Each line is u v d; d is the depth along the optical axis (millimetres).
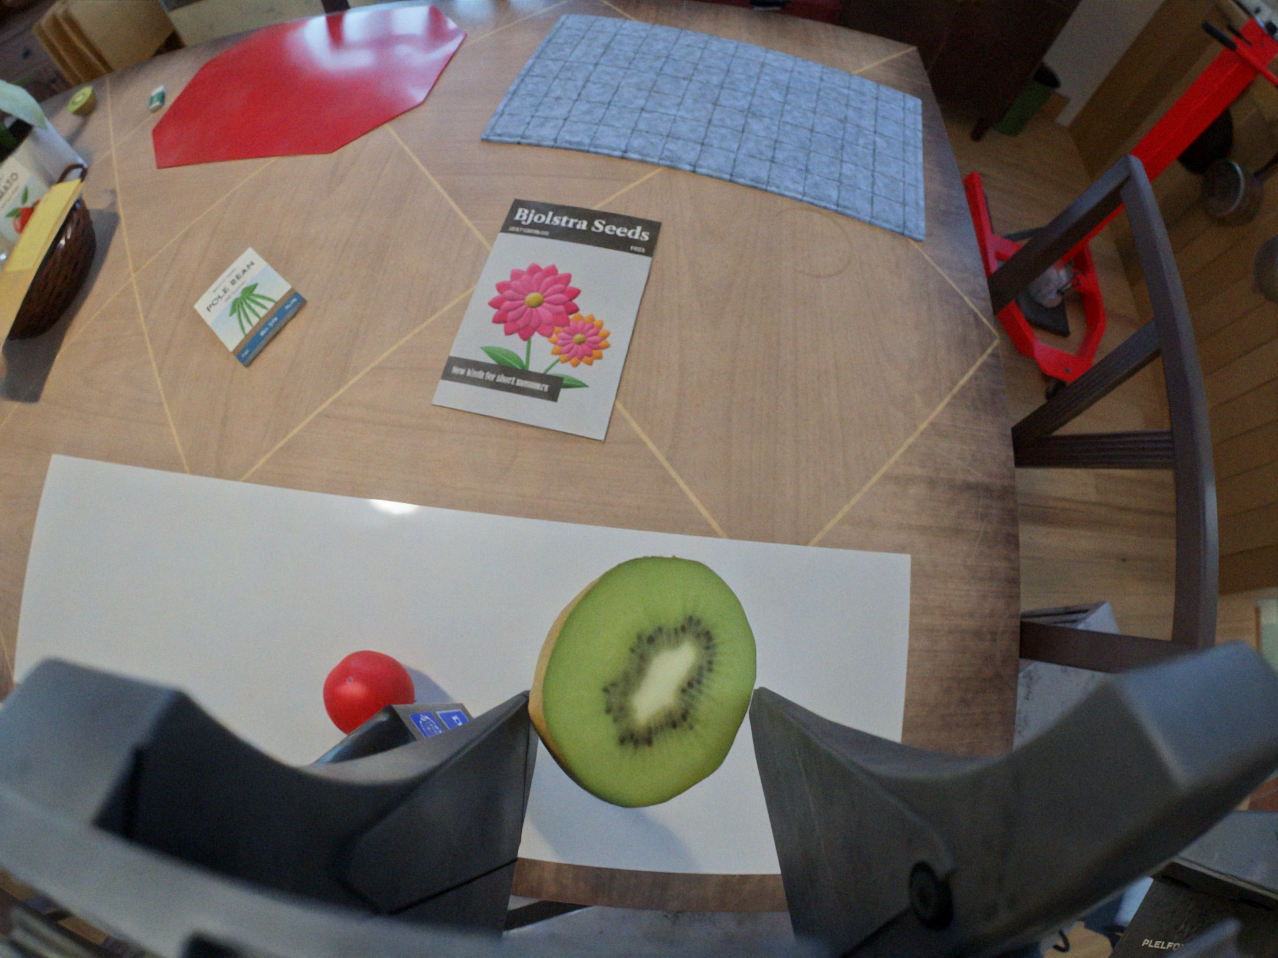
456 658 379
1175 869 65
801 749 93
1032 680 448
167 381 426
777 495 419
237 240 468
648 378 439
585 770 105
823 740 85
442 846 68
